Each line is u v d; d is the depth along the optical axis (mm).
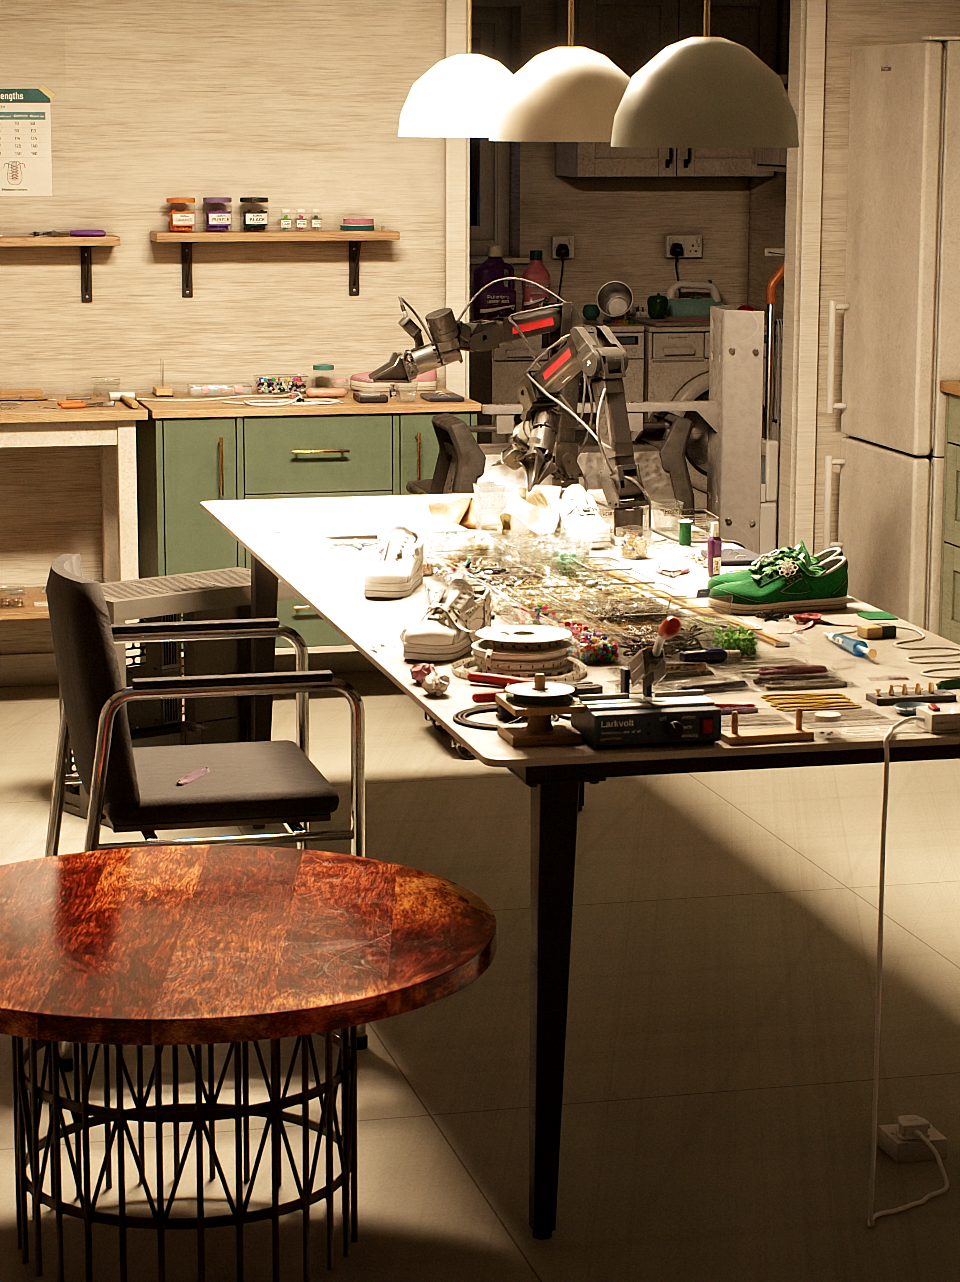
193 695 5016
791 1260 4253
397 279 8511
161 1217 4061
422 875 4511
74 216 8257
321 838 5118
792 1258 4261
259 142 8345
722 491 7645
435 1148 4707
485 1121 4833
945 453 8307
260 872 4526
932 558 8369
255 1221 4103
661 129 4480
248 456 7971
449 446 7577
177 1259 4250
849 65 8724
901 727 4290
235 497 7983
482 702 4445
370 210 8456
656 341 10982
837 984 5596
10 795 7111
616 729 4131
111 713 4986
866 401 8644
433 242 8517
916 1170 4616
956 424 8221
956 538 8254
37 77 8165
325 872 4527
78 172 8238
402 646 4928
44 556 8408
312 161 8391
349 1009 3876
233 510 6586
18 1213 4276
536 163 11407
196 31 8247
